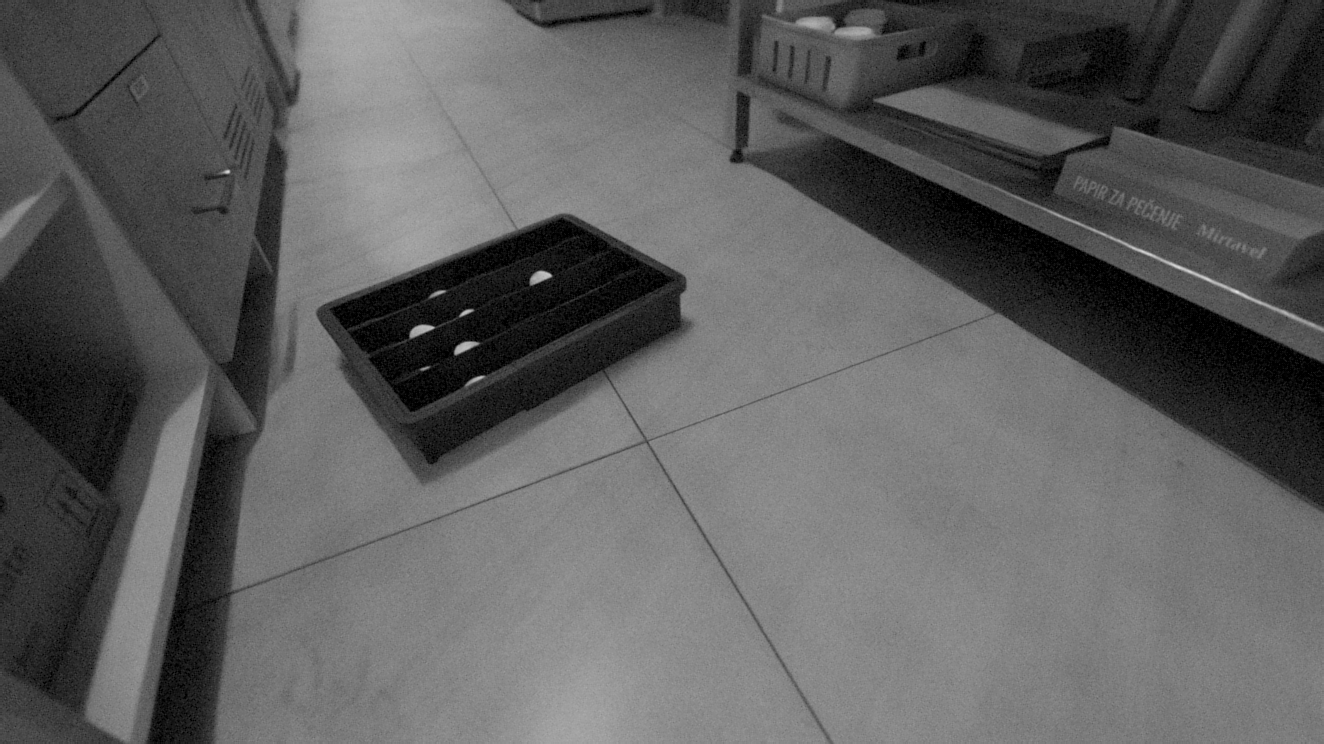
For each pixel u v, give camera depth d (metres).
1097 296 0.951
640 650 0.551
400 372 0.821
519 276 0.971
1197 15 1.088
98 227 0.603
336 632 0.577
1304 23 0.969
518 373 0.744
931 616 0.563
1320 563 0.587
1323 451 0.692
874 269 1.046
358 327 0.835
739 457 0.725
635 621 0.573
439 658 0.554
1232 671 0.515
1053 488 0.670
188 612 0.600
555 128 1.710
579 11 2.879
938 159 0.898
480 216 1.284
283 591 0.614
